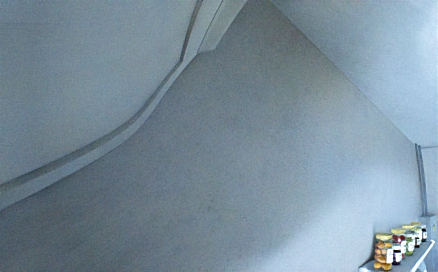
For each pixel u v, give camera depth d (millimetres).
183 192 230
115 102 121
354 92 995
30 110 86
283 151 475
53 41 65
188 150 273
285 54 620
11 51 63
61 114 97
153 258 186
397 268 492
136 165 193
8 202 146
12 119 86
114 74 96
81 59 75
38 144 111
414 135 1618
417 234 799
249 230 300
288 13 680
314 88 698
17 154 110
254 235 302
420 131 1521
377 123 1132
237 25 477
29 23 58
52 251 160
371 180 824
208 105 344
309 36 771
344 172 671
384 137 1156
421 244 811
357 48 796
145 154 204
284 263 316
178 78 299
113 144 169
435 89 974
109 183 177
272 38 588
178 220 208
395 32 694
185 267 201
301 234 402
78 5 53
